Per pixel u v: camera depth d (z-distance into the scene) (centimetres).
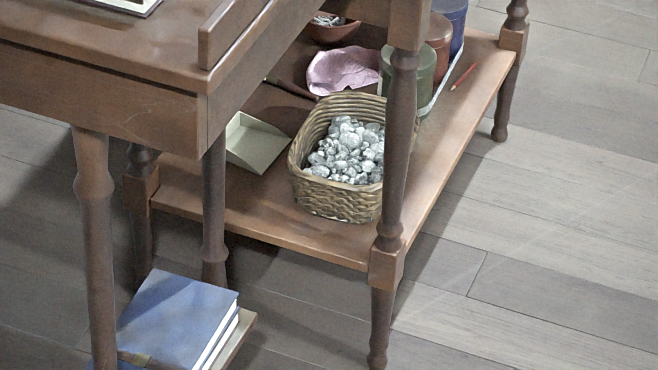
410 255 260.6
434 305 250.9
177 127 147.0
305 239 229.5
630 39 317.3
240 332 204.6
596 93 301.3
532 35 316.8
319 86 259.6
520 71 306.1
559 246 264.3
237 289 251.7
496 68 268.1
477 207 271.5
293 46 270.4
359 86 261.3
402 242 223.9
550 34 317.5
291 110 255.3
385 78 250.2
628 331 248.4
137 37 143.3
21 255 255.7
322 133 245.0
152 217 239.4
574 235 266.8
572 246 264.4
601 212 272.1
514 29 270.5
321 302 250.3
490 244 263.8
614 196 275.9
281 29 161.3
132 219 239.0
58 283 250.8
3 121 284.7
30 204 266.2
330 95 244.6
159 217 265.2
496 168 280.7
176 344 194.5
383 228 220.2
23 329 242.0
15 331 241.6
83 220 165.1
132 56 140.9
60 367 235.9
